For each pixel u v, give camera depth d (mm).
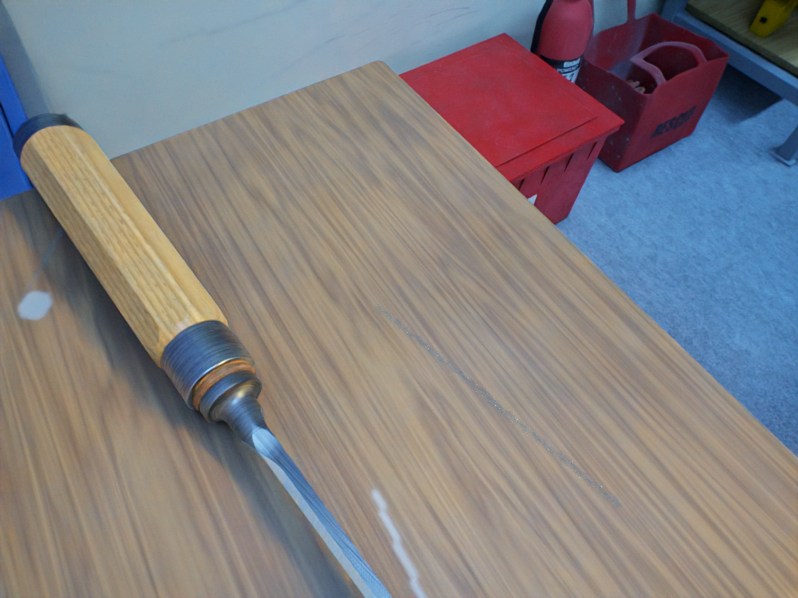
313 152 235
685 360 182
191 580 145
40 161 196
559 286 198
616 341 185
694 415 171
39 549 149
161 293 166
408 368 179
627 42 1578
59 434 167
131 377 177
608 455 164
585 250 1379
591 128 1170
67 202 186
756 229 1421
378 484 159
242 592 144
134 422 169
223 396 153
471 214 216
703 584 145
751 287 1320
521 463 163
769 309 1286
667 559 149
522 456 164
